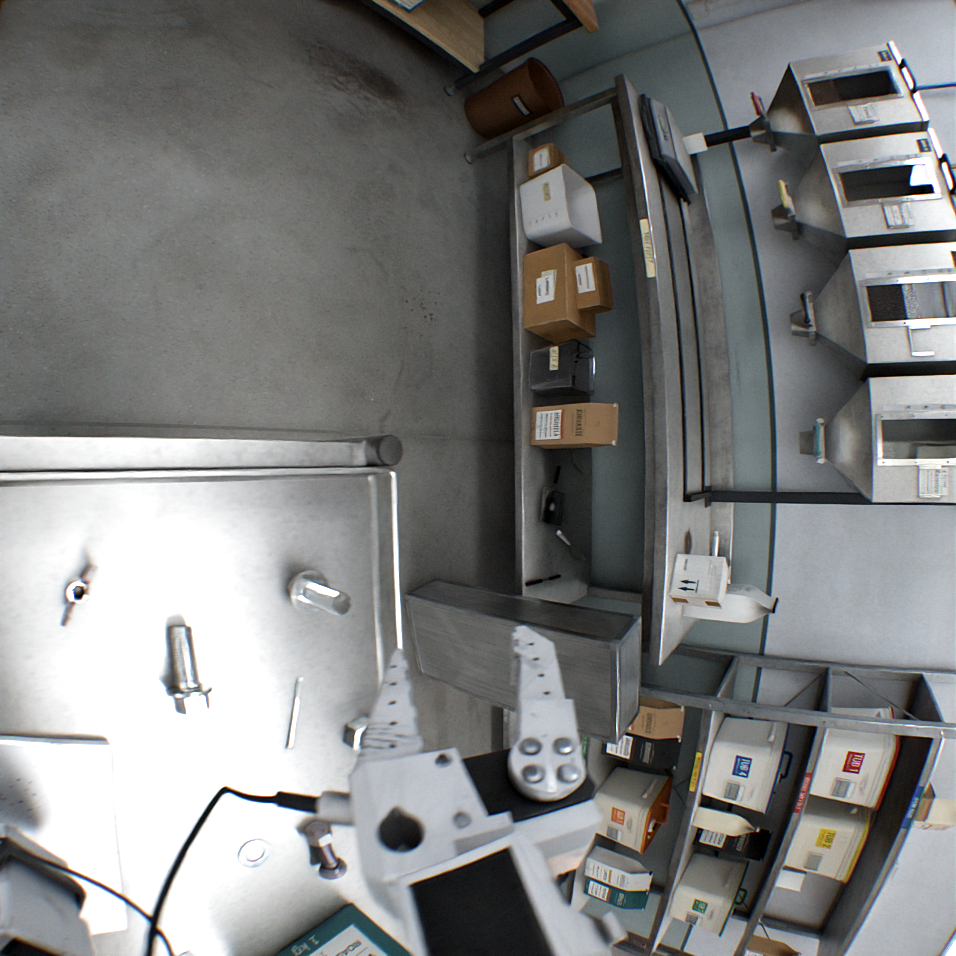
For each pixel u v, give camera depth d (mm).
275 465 297
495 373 1893
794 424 1474
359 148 1323
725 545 1635
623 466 1940
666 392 1232
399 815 103
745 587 1336
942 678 1022
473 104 1689
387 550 368
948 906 792
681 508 1342
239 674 280
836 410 1367
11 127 526
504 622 1240
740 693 1579
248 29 932
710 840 1361
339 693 344
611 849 1847
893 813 933
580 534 1922
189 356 972
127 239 815
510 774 113
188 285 953
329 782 328
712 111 1540
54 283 694
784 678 1467
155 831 210
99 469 207
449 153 1665
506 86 1556
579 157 2003
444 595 1463
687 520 1401
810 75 926
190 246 944
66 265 709
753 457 1581
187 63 823
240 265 1057
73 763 174
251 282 1087
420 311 1568
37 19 475
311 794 313
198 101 879
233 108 963
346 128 1274
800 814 1009
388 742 129
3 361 623
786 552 1495
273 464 296
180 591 253
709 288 1640
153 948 51
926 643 1110
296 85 1104
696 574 1237
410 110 1488
